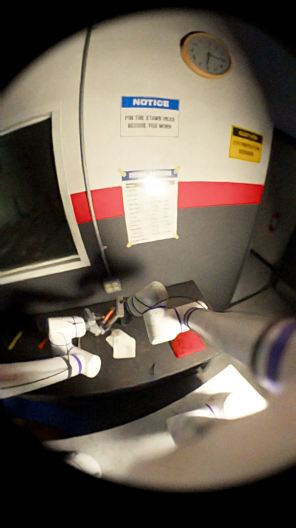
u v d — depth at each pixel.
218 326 0.305
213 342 0.305
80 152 0.521
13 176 1.955
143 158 0.662
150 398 1.078
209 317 0.370
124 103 0.472
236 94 0.597
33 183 2.920
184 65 0.429
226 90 0.570
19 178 2.210
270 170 0.988
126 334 0.844
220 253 1.272
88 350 0.710
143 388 1.064
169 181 0.780
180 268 1.175
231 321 0.288
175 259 1.104
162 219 0.889
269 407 0.058
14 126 0.296
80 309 0.941
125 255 0.918
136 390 1.038
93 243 0.787
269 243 2.763
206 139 0.718
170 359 0.741
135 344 0.797
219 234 1.147
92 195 0.654
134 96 0.468
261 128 0.777
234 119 0.693
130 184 0.706
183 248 1.078
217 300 1.719
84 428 0.657
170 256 1.070
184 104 0.568
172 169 0.749
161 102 0.527
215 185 0.904
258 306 2.091
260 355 0.158
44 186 3.322
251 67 0.490
